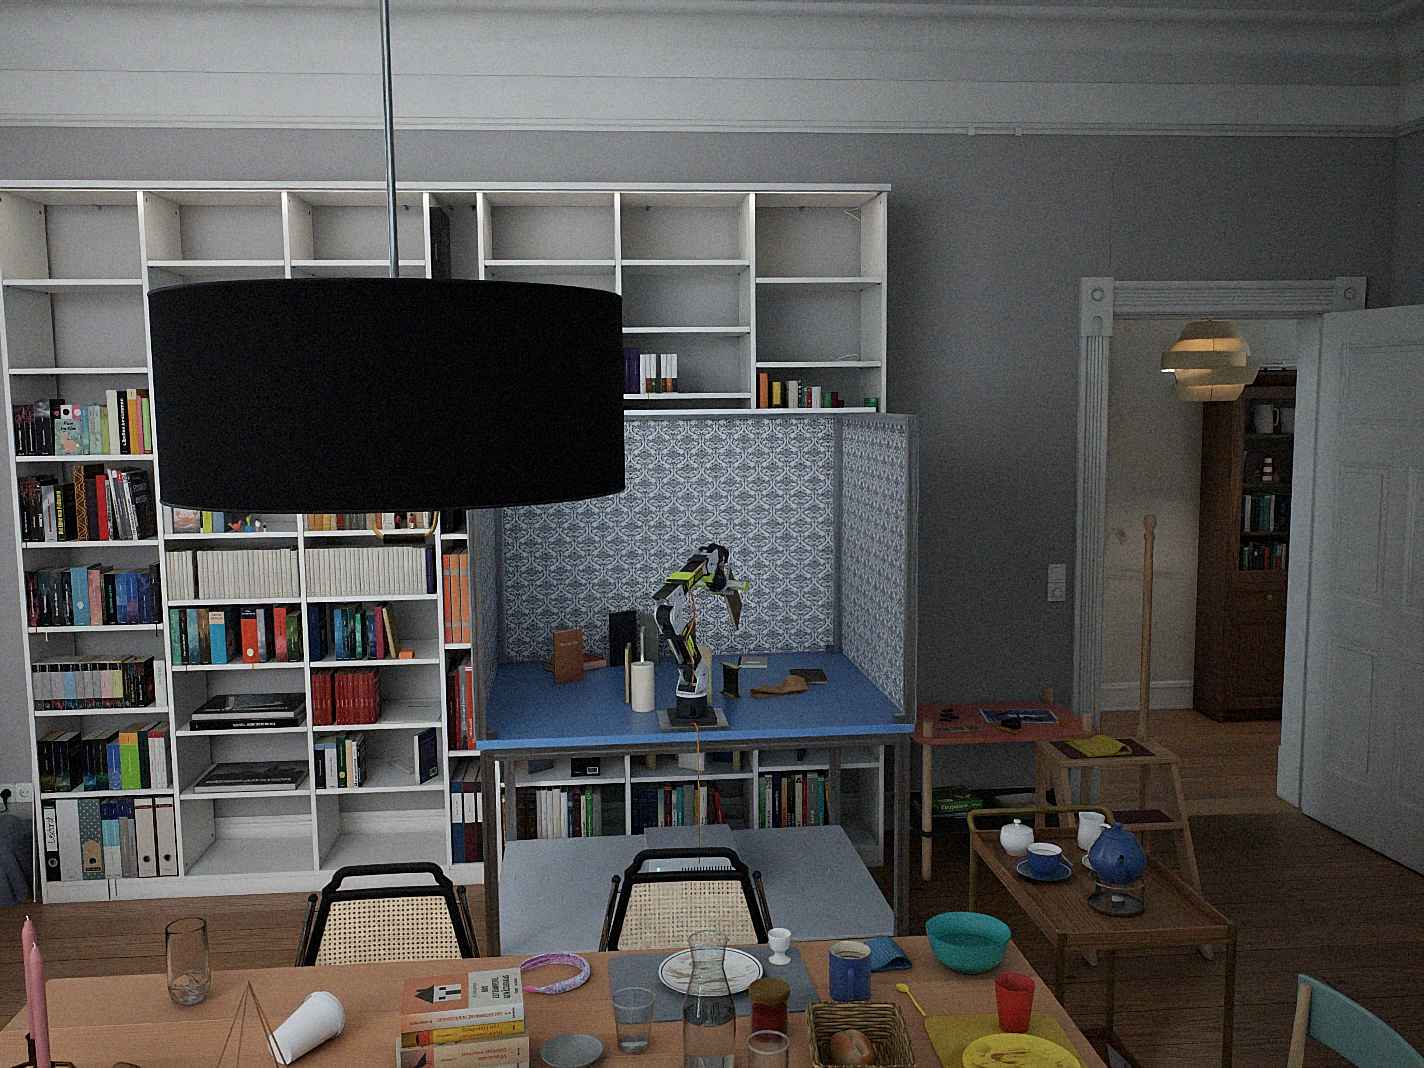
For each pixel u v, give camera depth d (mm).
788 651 4761
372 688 4732
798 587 4737
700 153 5021
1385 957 4148
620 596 4668
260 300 1568
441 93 4906
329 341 1563
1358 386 5109
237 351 1587
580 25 4825
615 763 5044
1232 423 6840
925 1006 2354
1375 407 5014
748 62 4977
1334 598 5282
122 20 4683
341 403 1572
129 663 4641
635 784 4919
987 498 5290
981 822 4908
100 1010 2371
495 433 1638
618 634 4548
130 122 4806
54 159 4806
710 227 5058
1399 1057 2100
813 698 4050
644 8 4672
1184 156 5199
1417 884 4749
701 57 4954
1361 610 5120
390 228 1883
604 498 4620
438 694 5174
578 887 4228
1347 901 4600
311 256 4861
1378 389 4994
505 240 4991
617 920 2958
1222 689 7011
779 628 4747
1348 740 5234
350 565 4675
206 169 4860
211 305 1597
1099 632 5380
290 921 4522
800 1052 2195
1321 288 5301
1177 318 5364
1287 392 6839
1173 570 7289
